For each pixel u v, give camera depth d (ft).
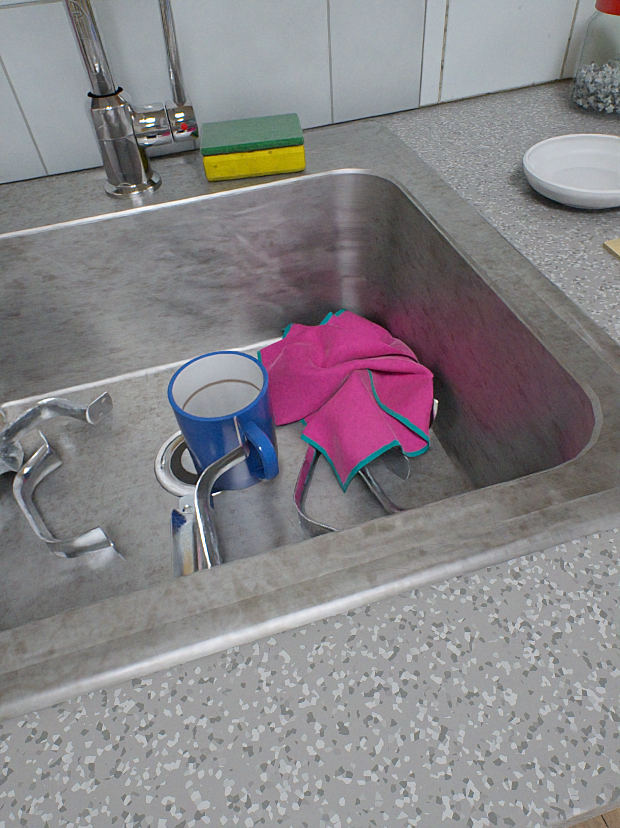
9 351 1.870
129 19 1.688
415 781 0.672
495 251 1.413
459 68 2.052
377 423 1.549
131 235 1.742
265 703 0.741
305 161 1.782
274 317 2.064
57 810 0.677
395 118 2.066
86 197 1.777
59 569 1.528
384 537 0.886
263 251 1.892
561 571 0.837
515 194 1.621
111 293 1.840
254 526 1.578
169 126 1.726
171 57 1.590
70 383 2.007
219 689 0.756
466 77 2.080
